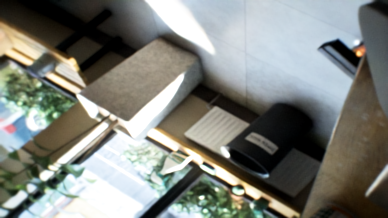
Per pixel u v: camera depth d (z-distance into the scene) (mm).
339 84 2637
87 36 3976
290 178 3281
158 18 3210
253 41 2769
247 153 3015
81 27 3508
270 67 2905
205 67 3428
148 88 3227
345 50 1949
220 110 3535
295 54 2635
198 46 3216
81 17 3990
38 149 3567
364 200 1058
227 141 3426
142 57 3345
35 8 4125
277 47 2678
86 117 3659
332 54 1973
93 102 3189
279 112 3149
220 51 3098
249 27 2671
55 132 3619
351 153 903
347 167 965
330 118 3013
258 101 3399
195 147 3506
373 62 75
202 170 3579
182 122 3598
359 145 858
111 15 3609
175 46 3380
